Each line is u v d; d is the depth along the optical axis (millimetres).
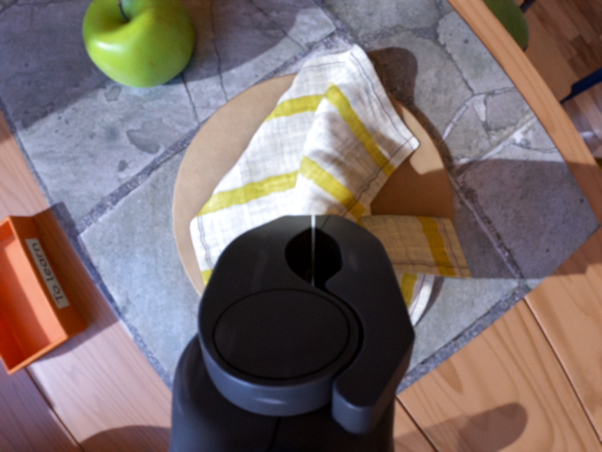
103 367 287
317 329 106
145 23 217
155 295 284
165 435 286
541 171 280
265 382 89
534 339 282
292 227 173
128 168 285
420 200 272
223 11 284
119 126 285
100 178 285
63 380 288
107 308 287
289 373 92
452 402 283
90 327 287
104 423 287
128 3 223
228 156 274
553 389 281
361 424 84
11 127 287
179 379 104
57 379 288
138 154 285
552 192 279
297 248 165
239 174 261
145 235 284
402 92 282
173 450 91
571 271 281
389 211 272
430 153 272
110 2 220
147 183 284
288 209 271
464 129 281
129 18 231
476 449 282
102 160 285
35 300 284
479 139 281
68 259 288
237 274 131
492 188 280
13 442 288
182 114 284
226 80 284
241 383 90
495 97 281
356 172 242
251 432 89
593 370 280
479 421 282
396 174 272
